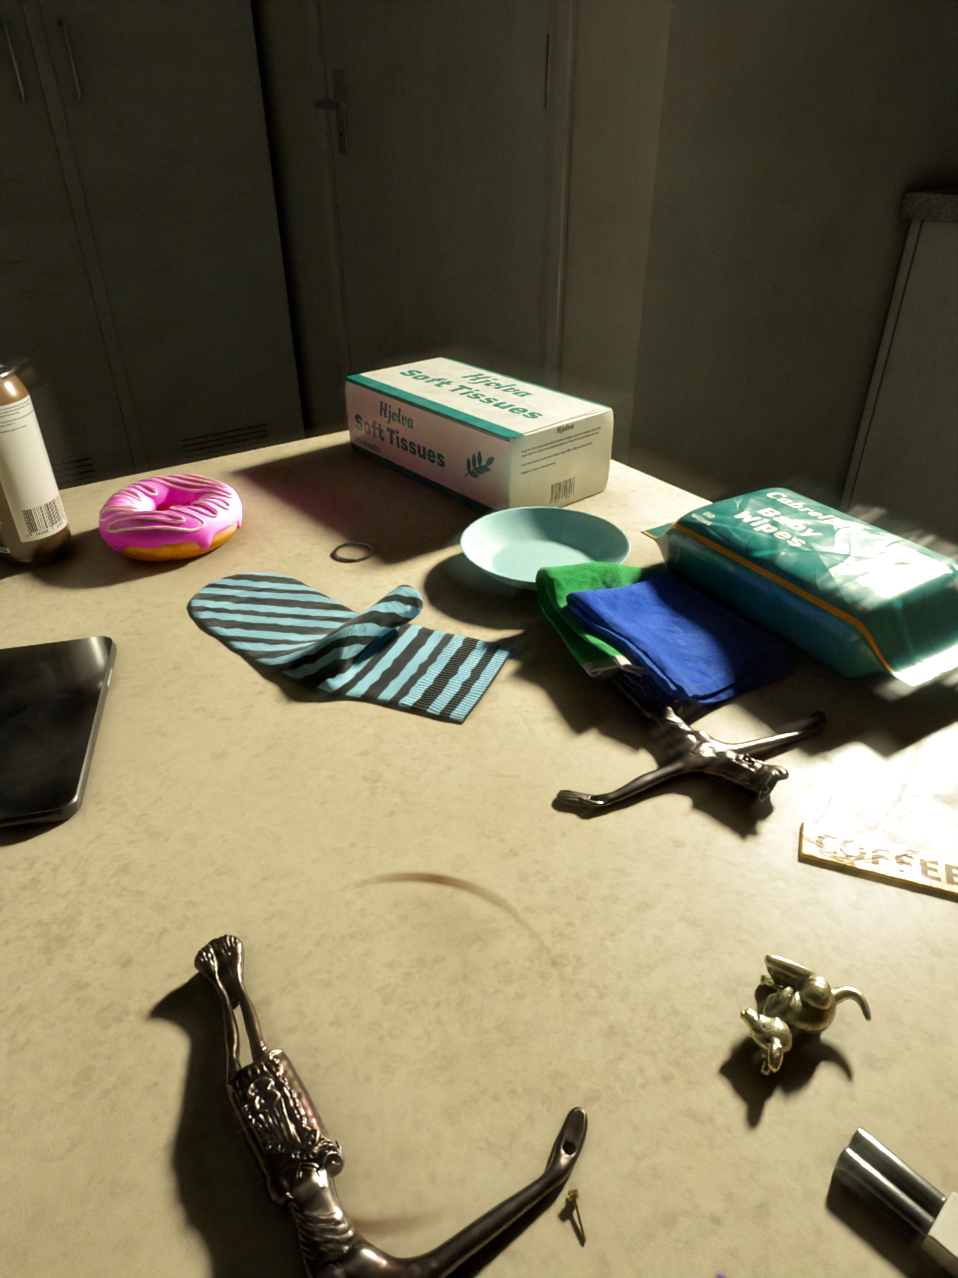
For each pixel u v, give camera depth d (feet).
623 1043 0.917
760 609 1.586
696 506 2.184
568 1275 0.733
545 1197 0.787
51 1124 0.847
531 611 1.724
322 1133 0.803
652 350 4.052
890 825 1.196
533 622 1.686
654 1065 0.895
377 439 2.413
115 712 1.439
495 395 2.263
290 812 1.227
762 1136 0.832
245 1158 0.818
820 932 1.040
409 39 4.778
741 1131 0.837
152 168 6.129
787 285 4.399
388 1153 0.821
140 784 1.282
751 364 4.521
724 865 1.134
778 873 1.122
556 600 1.604
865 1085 0.875
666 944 1.027
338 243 6.276
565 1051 0.910
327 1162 0.780
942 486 5.048
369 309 6.200
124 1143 0.831
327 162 5.974
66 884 1.114
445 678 1.505
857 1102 0.860
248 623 1.676
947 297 4.690
